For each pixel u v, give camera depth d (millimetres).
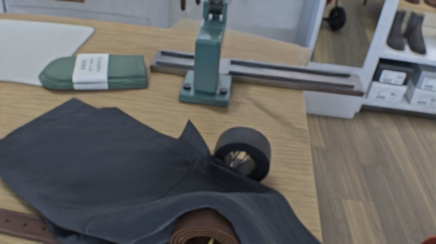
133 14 1999
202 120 620
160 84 697
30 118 587
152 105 642
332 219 1633
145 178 489
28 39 790
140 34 858
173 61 729
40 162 503
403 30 2316
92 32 842
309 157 569
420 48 2054
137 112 623
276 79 720
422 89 2175
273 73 737
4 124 570
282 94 705
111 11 2001
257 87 717
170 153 524
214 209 379
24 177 471
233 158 502
